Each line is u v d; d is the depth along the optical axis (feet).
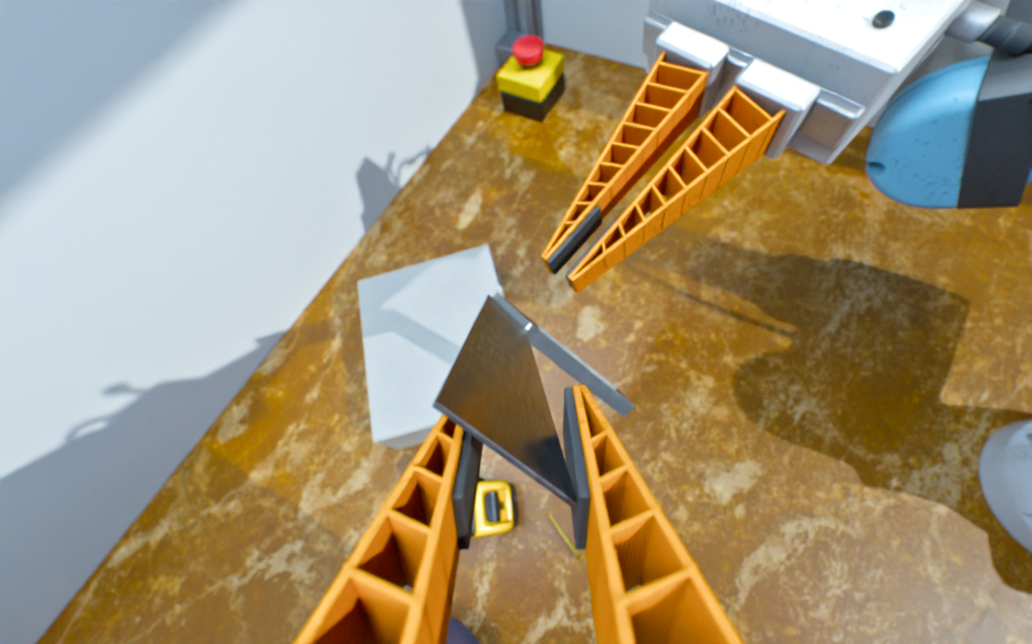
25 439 1.072
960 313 1.344
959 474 1.180
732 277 1.495
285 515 1.386
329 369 1.569
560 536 1.255
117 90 0.933
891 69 0.440
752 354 1.383
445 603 0.206
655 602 0.172
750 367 1.368
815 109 0.516
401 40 1.517
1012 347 1.286
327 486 1.404
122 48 0.910
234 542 1.375
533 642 1.164
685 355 1.411
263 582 1.317
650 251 1.578
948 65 0.560
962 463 1.189
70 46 0.845
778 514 1.202
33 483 1.132
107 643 1.310
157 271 1.164
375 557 0.196
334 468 1.424
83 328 1.074
